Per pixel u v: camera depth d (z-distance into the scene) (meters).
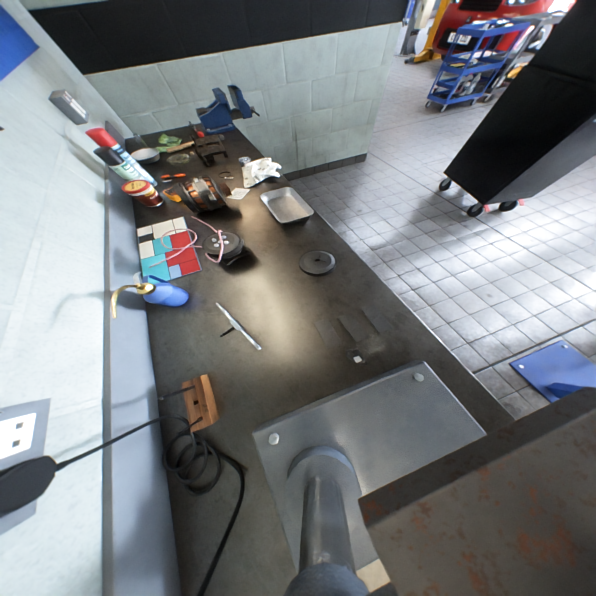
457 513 0.115
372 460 0.309
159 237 0.663
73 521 0.233
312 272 0.524
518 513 0.113
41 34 0.896
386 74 1.623
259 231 0.652
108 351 0.372
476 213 1.707
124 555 0.246
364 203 1.979
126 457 0.303
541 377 1.089
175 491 0.332
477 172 1.559
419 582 0.103
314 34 1.271
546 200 1.836
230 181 0.822
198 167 0.900
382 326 0.453
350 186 2.142
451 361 0.410
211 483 0.335
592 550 0.105
